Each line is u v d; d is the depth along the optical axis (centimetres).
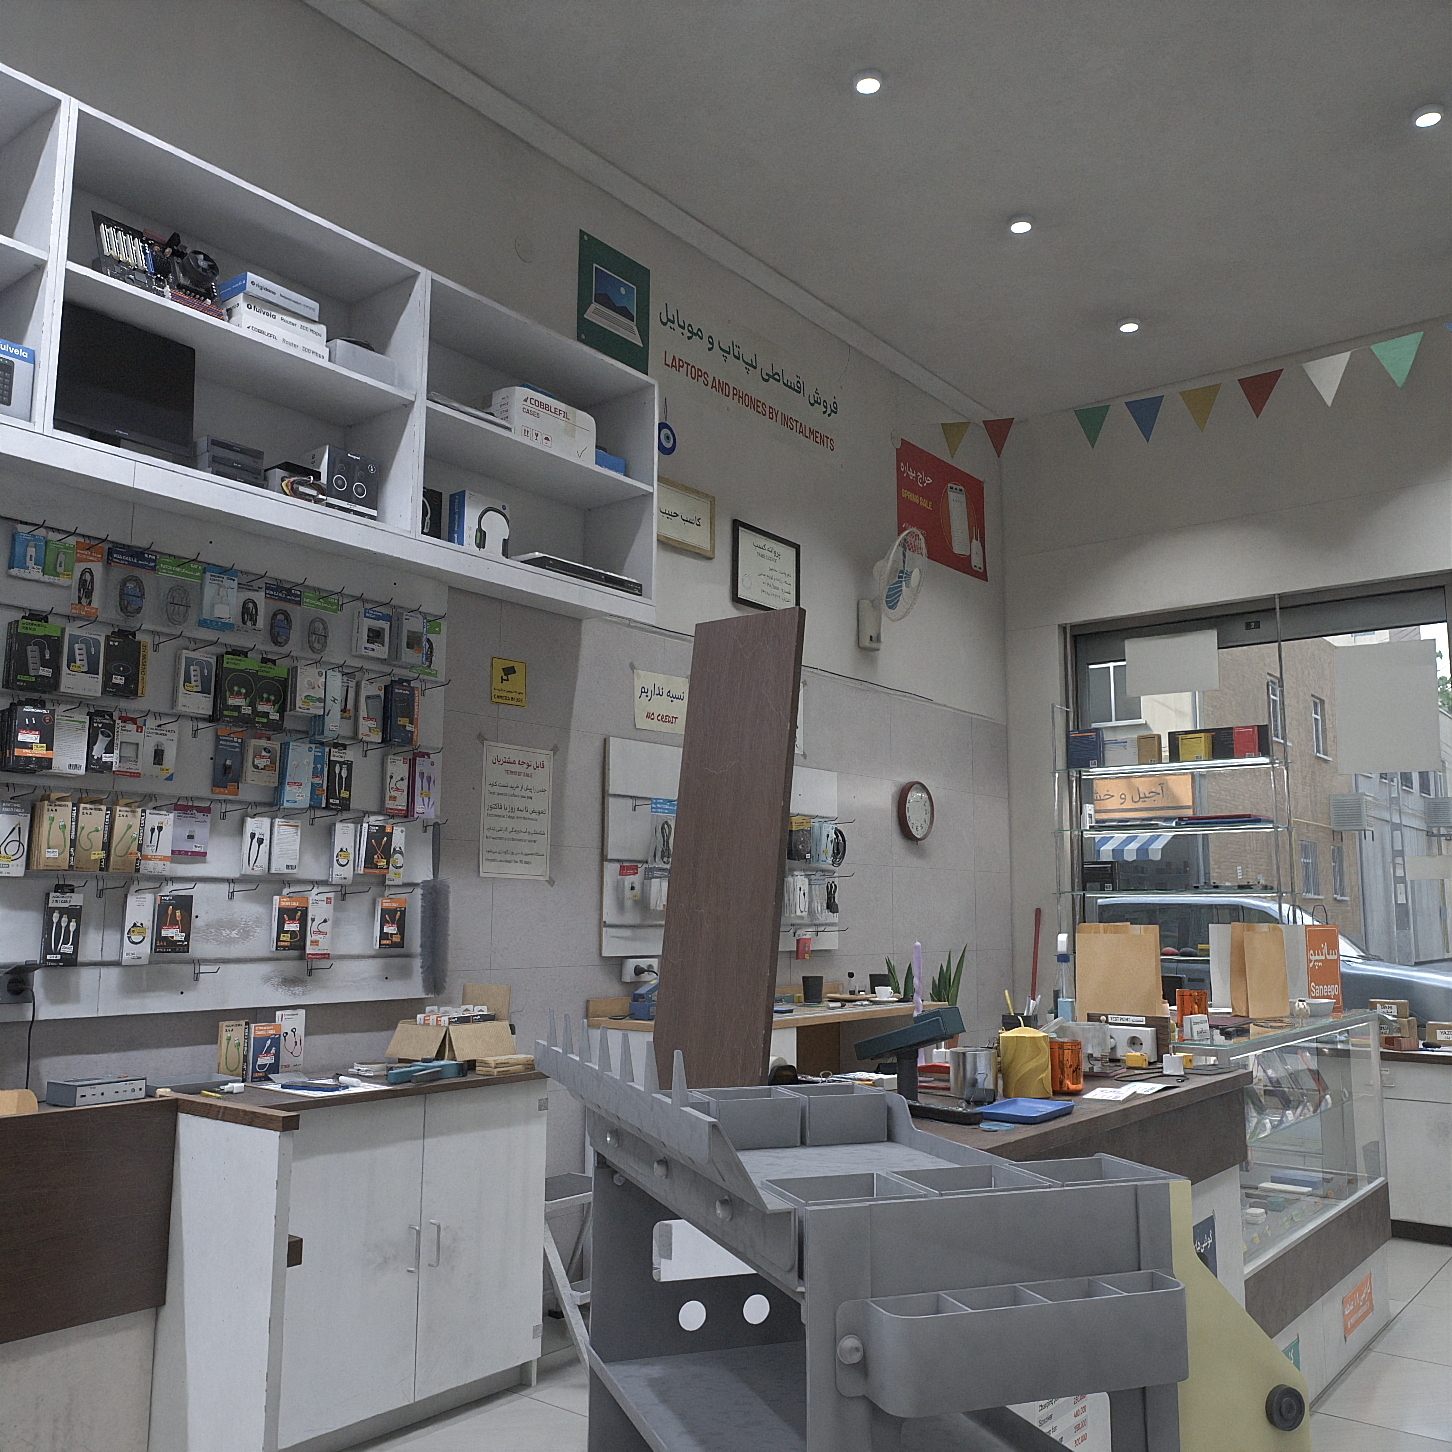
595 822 439.2
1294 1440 107.3
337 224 376.5
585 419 409.9
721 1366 151.9
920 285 553.4
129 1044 309.0
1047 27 392.0
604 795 442.3
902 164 464.1
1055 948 658.8
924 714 621.1
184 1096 162.4
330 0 377.4
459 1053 344.4
